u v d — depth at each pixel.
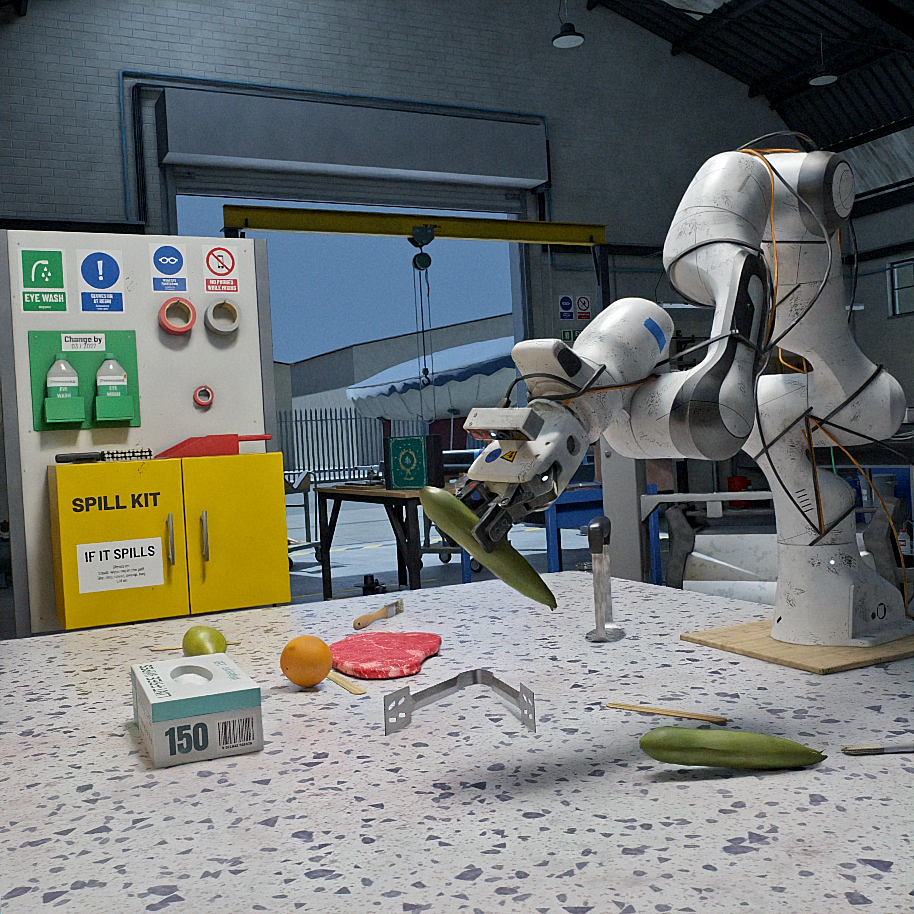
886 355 13.874
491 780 0.960
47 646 1.780
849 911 0.665
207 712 1.073
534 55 12.021
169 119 9.583
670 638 1.558
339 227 8.975
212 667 1.206
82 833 0.881
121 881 0.776
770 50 12.627
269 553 2.896
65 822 0.910
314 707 1.265
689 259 1.172
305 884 0.754
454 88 11.535
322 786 0.969
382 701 1.276
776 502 1.466
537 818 0.858
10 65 9.441
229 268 3.143
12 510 2.847
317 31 10.805
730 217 1.179
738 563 2.904
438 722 1.167
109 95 9.838
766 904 0.681
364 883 0.750
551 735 1.092
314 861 0.795
